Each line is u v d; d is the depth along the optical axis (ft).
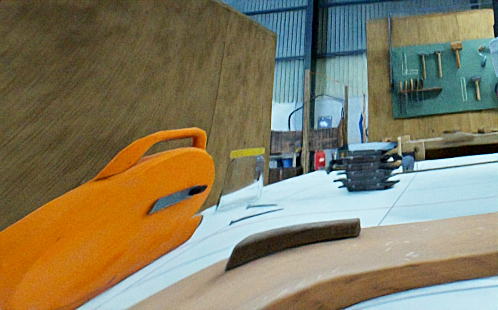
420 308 0.668
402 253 0.815
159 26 7.490
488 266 0.758
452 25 12.029
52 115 6.396
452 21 12.085
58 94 6.425
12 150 6.227
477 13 12.187
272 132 22.593
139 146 1.482
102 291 1.473
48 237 1.341
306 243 0.970
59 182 6.527
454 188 2.017
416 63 11.475
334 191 2.327
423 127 10.786
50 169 6.447
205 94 8.394
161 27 7.521
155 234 1.536
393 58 11.548
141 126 7.126
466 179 2.336
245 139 9.839
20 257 1.324
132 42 7.072
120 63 6.907
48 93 6.370
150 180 1.479
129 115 6.981
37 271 1.340
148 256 1.543
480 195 1.720
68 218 1.358
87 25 6.694
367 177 2.223
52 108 6.393
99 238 1.411
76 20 6.627
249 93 10.322
